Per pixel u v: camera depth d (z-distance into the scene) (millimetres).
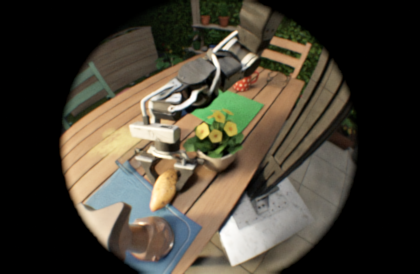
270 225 495
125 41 1757
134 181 351
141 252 185
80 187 337
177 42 2623
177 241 264
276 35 1439
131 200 320
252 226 497
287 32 1348
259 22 201
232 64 266
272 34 239
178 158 295
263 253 770
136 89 656
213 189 336
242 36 257
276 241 457
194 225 284
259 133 447
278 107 530
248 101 551
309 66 1449
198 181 350
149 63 2280
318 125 177
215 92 310
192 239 267
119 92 2052
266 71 739
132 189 337
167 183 302
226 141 309
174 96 241
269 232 479
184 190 336
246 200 553
